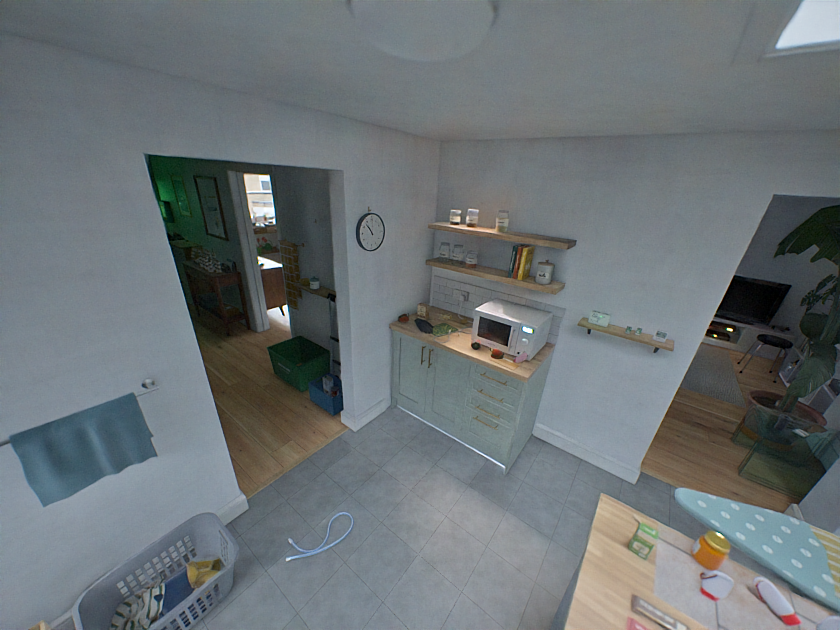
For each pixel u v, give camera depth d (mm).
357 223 2057
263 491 2151
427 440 2663
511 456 2343
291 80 1147
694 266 1790
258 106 1418
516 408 2138
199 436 1656
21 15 760
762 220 4377
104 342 1241
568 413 2539
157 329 1367
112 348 1266
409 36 572
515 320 2115
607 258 2039
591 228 2041
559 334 2384
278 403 2988
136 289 1270
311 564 1762
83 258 1127
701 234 1731
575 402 2474
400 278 2596
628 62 815
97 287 1178
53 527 1288
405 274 2633
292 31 757
